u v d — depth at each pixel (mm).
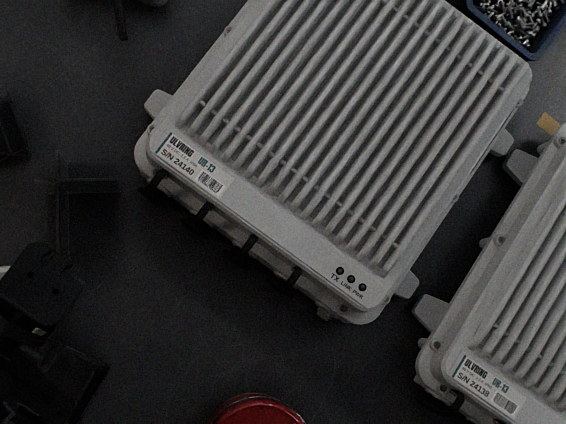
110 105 817
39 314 496
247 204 739
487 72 779
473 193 865
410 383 827
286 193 736
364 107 754
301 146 740
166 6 840
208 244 814
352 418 813
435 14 779
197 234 795
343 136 747
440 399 787
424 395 827
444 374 749
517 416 751
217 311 806
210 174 737
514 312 750
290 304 819
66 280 507
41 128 803
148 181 777
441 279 847
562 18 872
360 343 824
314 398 809
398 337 831
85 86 816
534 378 749
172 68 833
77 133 808
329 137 745
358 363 821
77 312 785
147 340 792
